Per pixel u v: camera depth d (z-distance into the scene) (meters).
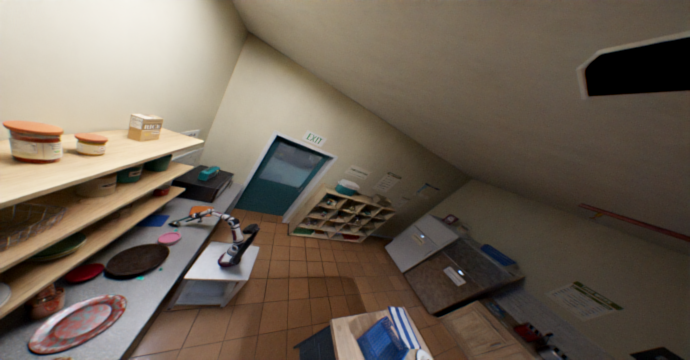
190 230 1.355
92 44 0.563
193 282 1.528
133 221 0.924
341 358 1.024
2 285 0.525
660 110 0.473
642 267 1.839
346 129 2.240
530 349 1.897
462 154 2.051
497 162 1.686
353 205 3.052
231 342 1.366
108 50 0.612
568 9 0.362
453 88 0.835
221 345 1.325
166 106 1.038
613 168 0.847
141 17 0.650
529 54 0.495
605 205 1.412
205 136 1.828
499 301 2.536
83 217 0.616
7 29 0.406
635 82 0.391
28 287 0.566
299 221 2.687
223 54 1.284
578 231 2.284
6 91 0.456
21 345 0.620
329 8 0.705
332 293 2.204
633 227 1.632
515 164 1.488
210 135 1.882
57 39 0.487
